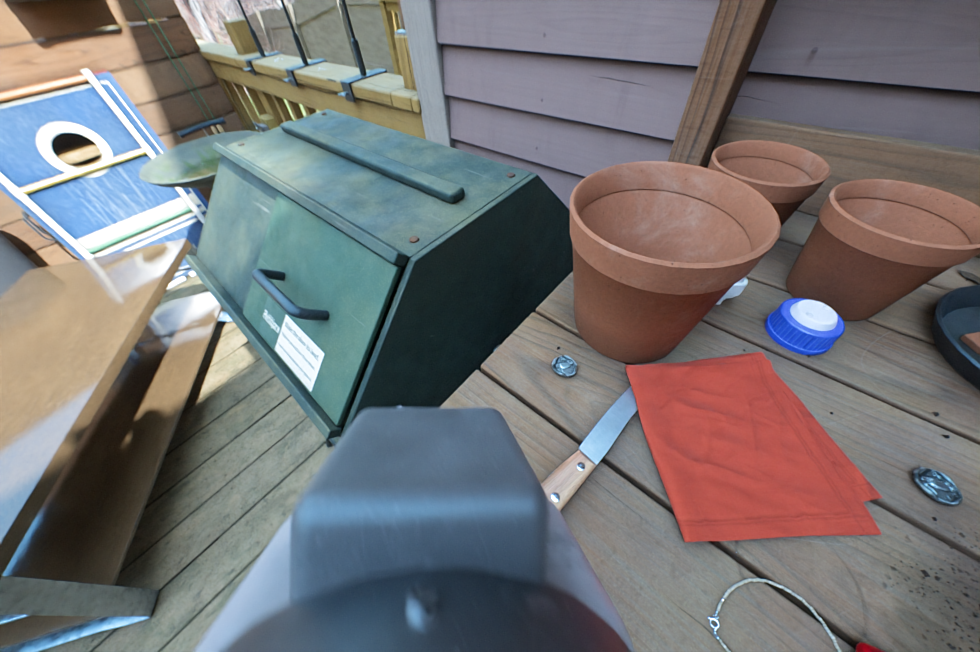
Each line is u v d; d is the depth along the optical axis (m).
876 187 0.327
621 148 0.640
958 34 0.345
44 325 1.107
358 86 1.043
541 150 0.754
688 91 0.522
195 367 1.299
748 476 0.252
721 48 0.390
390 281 0.325
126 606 0.870
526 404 0.319
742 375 0.303
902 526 0.229
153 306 1.165
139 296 1.168
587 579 0.055
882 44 0.377
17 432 0.843
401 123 1.027
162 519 1.096
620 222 0.342
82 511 0.975
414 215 0.376
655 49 0.513
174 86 1.789
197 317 1.488
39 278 1.292
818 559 0.221
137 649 0.888
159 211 1.784
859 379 0.300
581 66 0.606
